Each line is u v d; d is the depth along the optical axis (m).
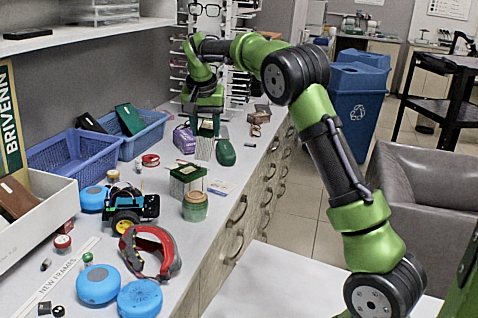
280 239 2.282
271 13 2.956
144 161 1.230
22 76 1.018
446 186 1.778
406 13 5.468
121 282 0.760
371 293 0.448
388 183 1.492
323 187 2.932
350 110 3.069
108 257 0.826
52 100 1.153
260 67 0.518
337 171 0.467
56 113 1.181
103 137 1.193
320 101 0.476
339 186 0.467
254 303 0.721
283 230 2.369
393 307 0.431
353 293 0.467
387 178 1.532
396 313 0.430
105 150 1.086
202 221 0.974
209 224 0.964
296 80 0.465
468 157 1.813
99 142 1.246
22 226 0.734
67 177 0.939
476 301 0.198
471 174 1.768
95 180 1.096
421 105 2.847
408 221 1.349
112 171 1.123
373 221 0.445
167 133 1.524
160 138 1.442
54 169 1.157
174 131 1.400
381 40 5.096
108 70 1.406
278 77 0.481
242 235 1.314
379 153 1.780
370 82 3.018
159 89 1.835
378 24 5.391
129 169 1.214
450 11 5.227
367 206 0.447
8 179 0.843
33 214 0.760
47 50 1.091
